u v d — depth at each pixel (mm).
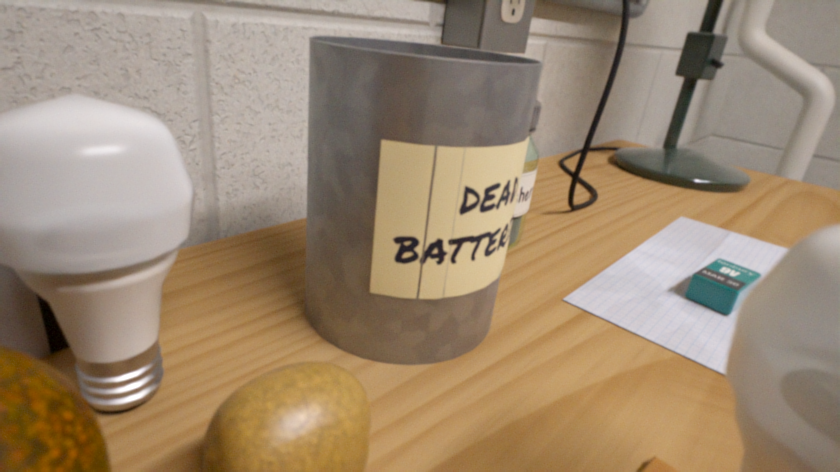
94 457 106
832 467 88
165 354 213
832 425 86
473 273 213
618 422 202
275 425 126
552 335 255
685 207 482
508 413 201
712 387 229
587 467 179
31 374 103
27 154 126
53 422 98
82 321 156
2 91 228
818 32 1142
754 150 1280
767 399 97
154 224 145
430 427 190
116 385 172
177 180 153
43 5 228
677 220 441
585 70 653
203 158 310
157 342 184
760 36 989
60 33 236
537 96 585
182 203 154
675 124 598
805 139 975
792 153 994
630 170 584
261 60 315
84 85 251
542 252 350
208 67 293
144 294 162
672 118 601
